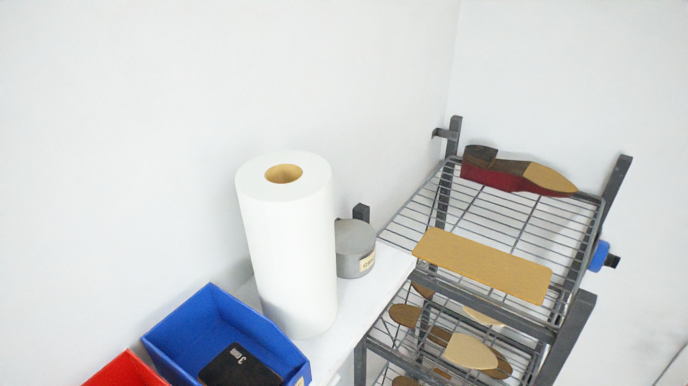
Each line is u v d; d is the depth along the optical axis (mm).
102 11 335
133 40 364
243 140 516
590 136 929
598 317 1152
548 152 1002
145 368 428
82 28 328
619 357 1178
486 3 916
